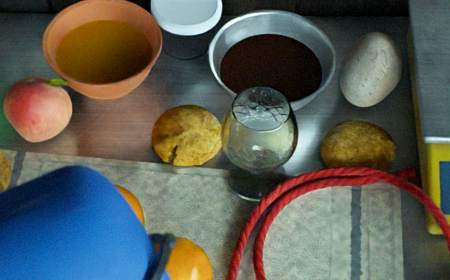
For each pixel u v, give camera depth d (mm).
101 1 1241
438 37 1207
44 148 1188
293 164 1181
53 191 423
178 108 1210
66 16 1230
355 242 1113
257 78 1225
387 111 1231
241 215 1131
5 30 1299
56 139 1196
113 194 432
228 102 1235
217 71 1221
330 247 1109
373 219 1131
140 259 419
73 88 1195
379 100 1207
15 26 1304
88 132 1203
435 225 1102
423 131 1124
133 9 1237
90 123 1212
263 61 1241
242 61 1241
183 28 1210
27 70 1260
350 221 1129
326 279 1085
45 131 1149
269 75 1228
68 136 1199
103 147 1191
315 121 1220
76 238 408
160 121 1197
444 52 1193
